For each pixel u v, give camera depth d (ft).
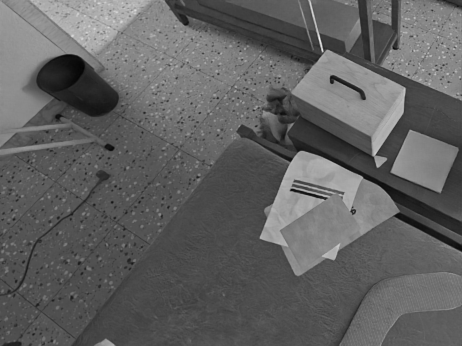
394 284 3.024
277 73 6.150
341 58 3.823
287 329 2.923
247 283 3.083
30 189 5.339
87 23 6.761
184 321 2.966
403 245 3.178
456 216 3.557
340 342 2.874
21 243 4.993
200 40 6.512
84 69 5.252
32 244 4.984
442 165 3.770
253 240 3.240
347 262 3.138
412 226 3.284
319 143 3.942
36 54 5.319
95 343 2.901
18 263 4.876
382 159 3.823
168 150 5.564
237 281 3.092
